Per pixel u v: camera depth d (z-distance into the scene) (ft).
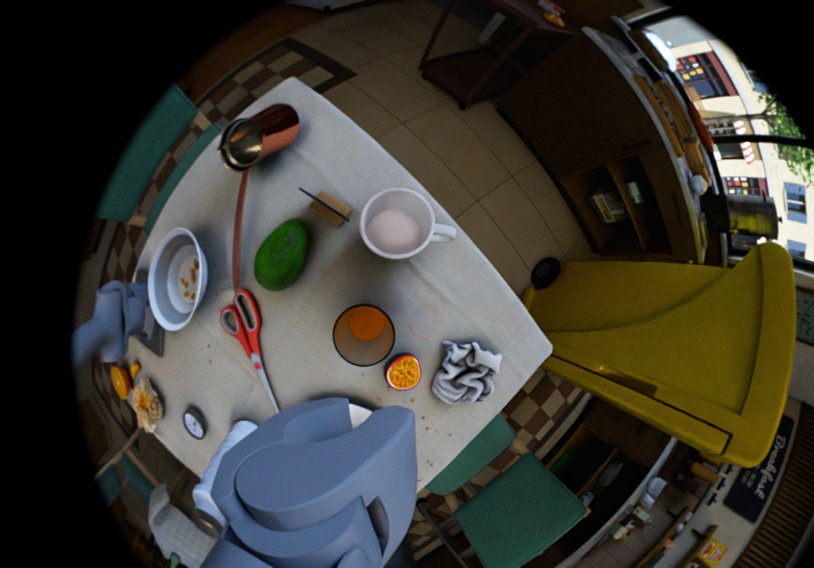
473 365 1.237
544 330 3.436
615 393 1.998
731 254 2.536
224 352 0.724
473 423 1.444
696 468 3.328
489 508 2.338
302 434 0.337
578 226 4.368
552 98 1.906
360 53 1.383
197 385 0.651
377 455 0.277
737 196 1.212
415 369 1.078
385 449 0.296
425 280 1.087
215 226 0.535
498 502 2.346
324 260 0.866
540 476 2.348
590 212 3.935
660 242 3.184
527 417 5.217
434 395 1.276
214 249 0.572
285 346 0.882
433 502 4.873
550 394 5.325
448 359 1.189
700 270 1.522
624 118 1.498
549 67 1.362
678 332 1.620
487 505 2.382
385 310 1.049
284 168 0.624
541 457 6.028
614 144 2.009
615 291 2.535
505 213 3.644
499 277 1.242
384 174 0.847
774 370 0.606
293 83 0.378
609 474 4.543
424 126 2.611
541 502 2.091
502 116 2.956
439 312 1.160
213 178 0.418
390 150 2.585
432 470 1.425
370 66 1.661
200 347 0.638
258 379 0.845
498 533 2.035
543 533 1.811
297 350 0.913
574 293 3.169
